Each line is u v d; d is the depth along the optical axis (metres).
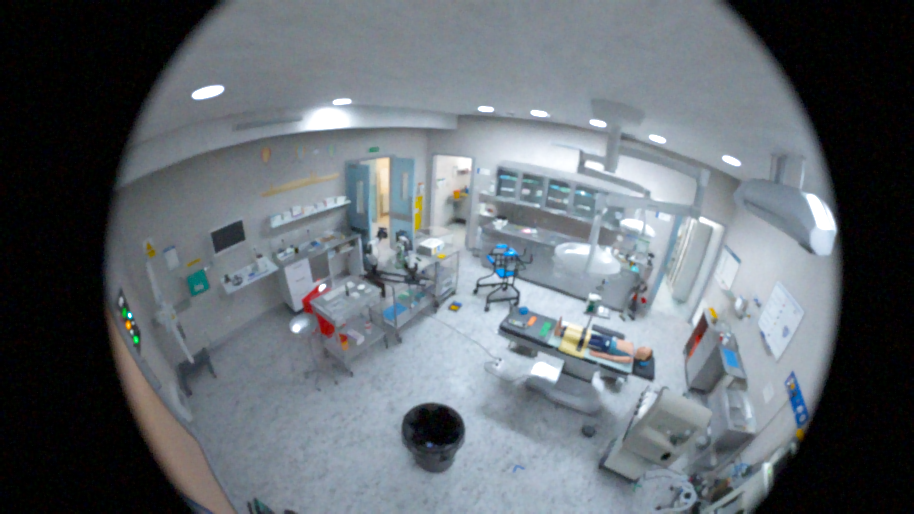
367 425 2.401
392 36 0.806
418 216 6.519
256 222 3.093
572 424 2.598
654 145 3.669
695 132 1.495
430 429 2.205
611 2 0.368
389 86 2.005
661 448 1.375
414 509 1.667
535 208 4.970
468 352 3.575
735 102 0.572
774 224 0.773
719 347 2.292
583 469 2.073
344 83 1.665
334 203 4.201
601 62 0.865
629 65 0.785
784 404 0.922
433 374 3.176
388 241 6.605
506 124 4.898
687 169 1.420
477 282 4.730
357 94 2.293
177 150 1.258
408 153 5.545
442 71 1.494
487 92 2.250
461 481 1.984
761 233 2.205
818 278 0.882
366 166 4.072
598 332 2.885
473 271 5.597
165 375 1.445
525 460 2.214
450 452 1.773
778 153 0.719
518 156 5.055
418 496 1.794
